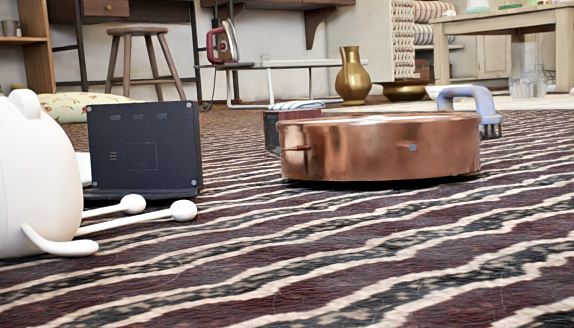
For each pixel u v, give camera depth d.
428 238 0.444
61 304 0.344
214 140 1.393
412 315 0.301
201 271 0.391
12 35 3.934
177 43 4.836
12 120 0.441
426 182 0.685
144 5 4.609
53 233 0.449
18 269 0.419
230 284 0.362
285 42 5.390
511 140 1.077
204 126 1.949
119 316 0.320
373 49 5.305
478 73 5.789
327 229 0.487
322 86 5.636
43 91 4.100
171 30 4.804
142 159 0.681
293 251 0.427
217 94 5.050
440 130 0.640
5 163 0.430
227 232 0.494
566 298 0.315
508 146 0.989
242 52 5.159
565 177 0.673
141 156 0.681
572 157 0.826
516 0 6.015
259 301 0.331
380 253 0.412
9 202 0.431
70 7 4.006
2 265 0.432
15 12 4.192
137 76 4.672
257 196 0.650
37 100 0.448
